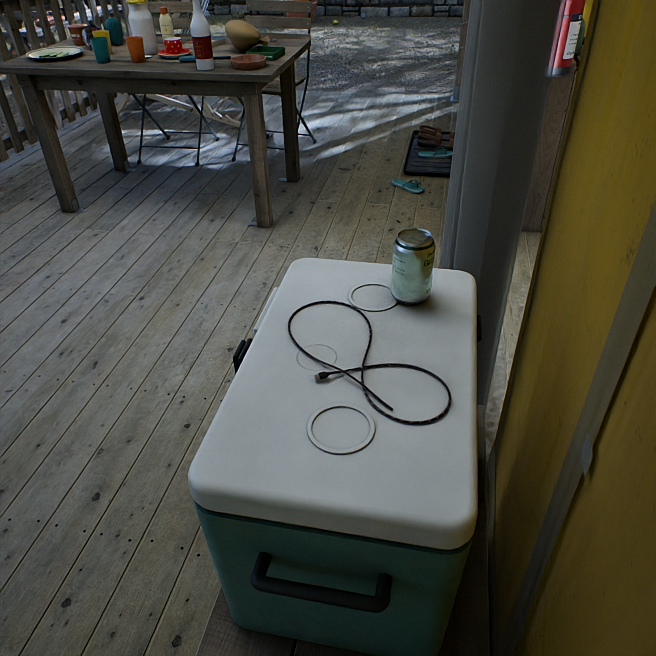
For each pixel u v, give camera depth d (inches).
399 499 24.89
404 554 25.44
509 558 45.70
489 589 53.21
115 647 50.56
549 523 32.89
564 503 30.19
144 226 116.34
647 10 26.26
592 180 32.80
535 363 44.01
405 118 169.67
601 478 25.48
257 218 113.72
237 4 327.36
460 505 24.58
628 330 23.38
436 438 27.64
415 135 156.65
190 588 54.76
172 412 73.73
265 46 107.21
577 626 26.82
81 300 95.04
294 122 124.55
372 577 27.23
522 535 41.52
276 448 27.34
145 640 50.99
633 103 26.79
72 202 121.18
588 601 25.64
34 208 124.25
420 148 148.16
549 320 40.49
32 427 72.10
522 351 51.26
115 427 71.80
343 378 31.23
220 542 28.06
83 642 50.96
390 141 153.94
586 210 33.39
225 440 27.81
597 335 28.33
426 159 142.20
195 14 93.28
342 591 26.02
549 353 39.11
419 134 148.30
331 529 25.41
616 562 22.83
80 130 166.64
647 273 21.98
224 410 29.45
